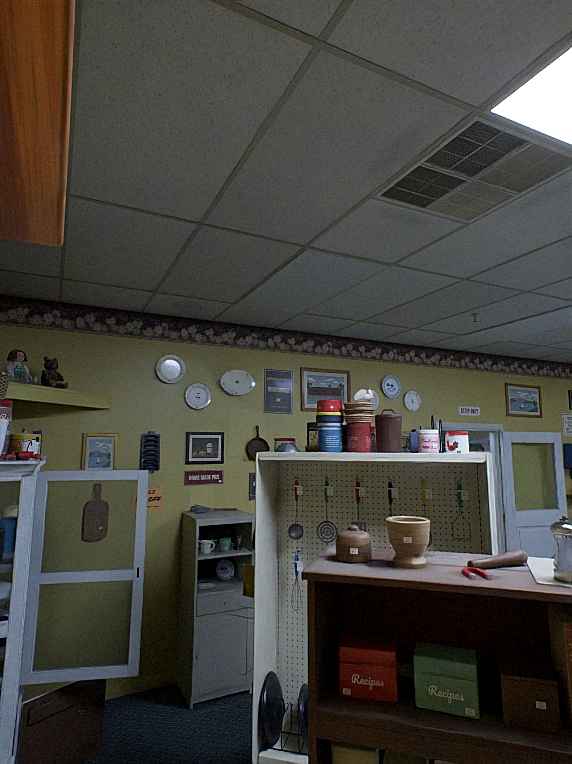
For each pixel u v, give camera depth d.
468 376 5.682
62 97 0.147
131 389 3.949
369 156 1.894
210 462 4.157
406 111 1.647
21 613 1.933
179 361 4.126
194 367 4.206
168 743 3.093
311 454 2.137
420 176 2.035
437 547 2.224
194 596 3.572
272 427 4.476
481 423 5.674
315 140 1.795
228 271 3.123
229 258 2.908
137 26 1.327
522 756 1.004
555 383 6.366
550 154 1.893
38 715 2.599
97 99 1.598
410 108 1.633
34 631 2.646
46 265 3.041
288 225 2.474
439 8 1.274
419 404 5.266
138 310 4.028
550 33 1.356
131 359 3.976
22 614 1.934
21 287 3.468
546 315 4.138
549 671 1.104
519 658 1.166
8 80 0.141
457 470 2.241
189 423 4.131
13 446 2.375
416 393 5.264
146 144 1.824
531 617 1.293
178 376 4.112
